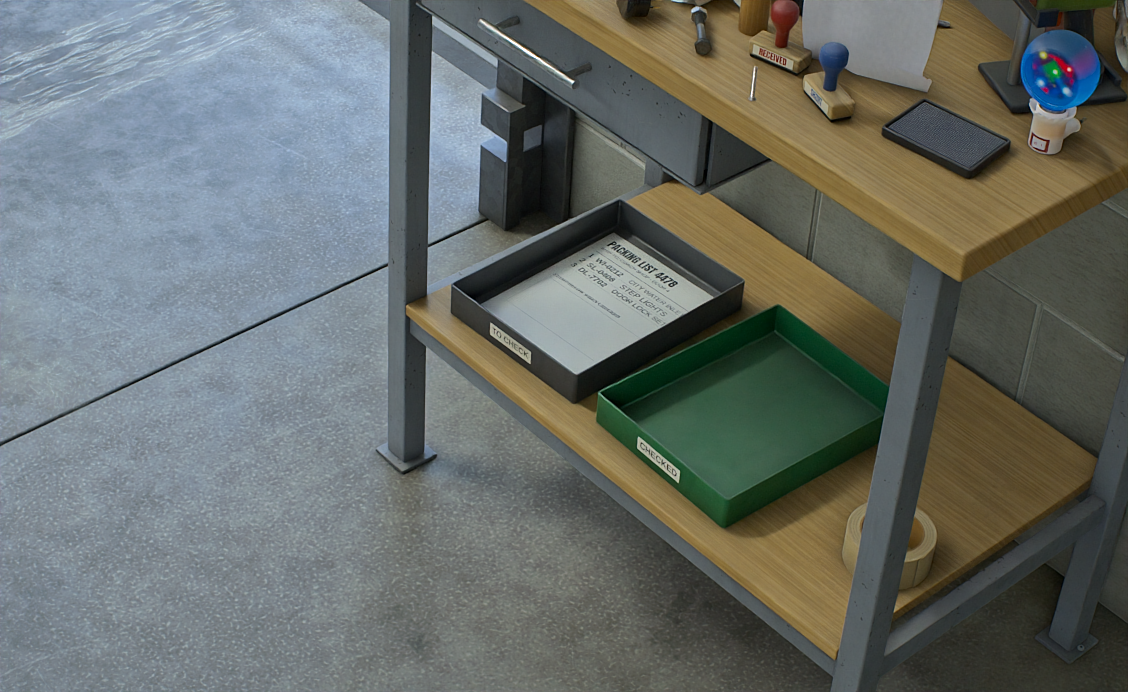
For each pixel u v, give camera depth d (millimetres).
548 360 2902
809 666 2969
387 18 4205
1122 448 2770
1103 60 2352
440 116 3953
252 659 2929
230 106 3948
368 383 3378
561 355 2969
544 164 3683
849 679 2585
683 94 2336
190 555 3073
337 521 3142
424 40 2802
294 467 3224
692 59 2346
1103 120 2299
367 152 3855
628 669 2950
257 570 3058
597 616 3023
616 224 3204
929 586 2672
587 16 2411
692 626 3017
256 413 3311
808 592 2656
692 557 2757
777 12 2301
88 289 3522
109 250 3604
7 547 3065
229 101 3960
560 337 2999
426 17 2783
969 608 2700
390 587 3046
